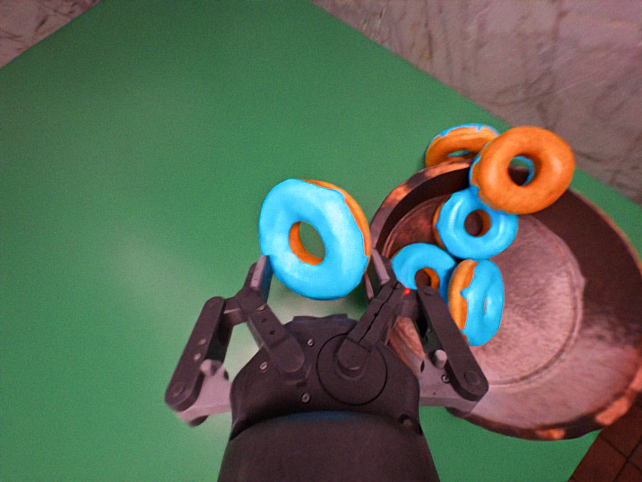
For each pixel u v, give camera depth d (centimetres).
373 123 42.5
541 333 26.6
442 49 39.7
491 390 24.5
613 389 21.1
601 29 26.5
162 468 30.7
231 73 48.0
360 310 34.2
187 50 50.6
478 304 21.9
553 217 27.9
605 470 86.6
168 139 44.7
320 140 42.3
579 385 22.7
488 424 20.5
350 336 10.3
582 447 28.3
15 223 42.1
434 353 10.9
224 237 38.7
